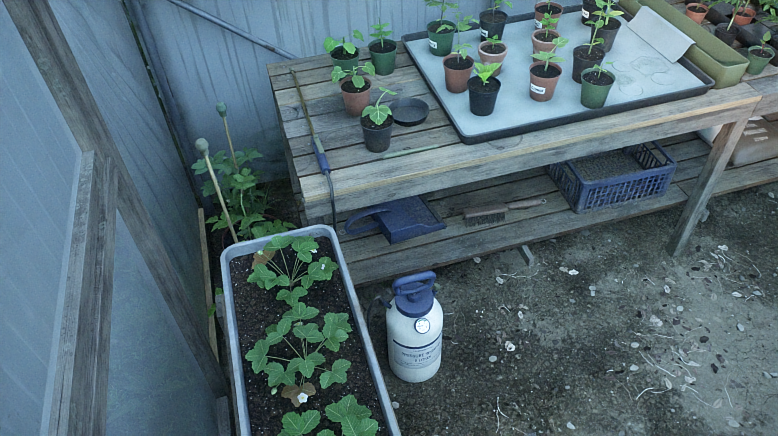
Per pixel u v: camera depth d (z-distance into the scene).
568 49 1.869
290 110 1.711
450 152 1.558
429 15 2.173
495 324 2.070
